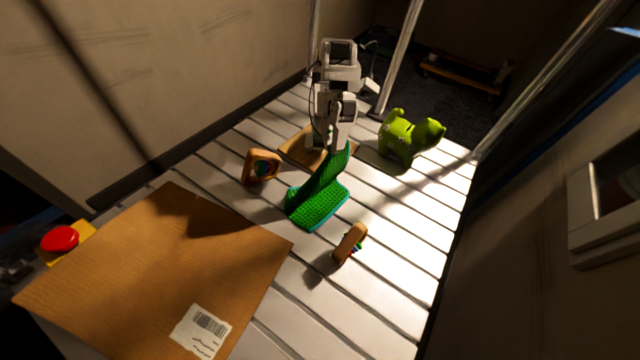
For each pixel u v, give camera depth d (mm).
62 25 801
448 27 2463
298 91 782
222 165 563
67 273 347
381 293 425
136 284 390
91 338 342
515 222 826
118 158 1169
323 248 464
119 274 385
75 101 927
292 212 498
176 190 496
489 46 2376
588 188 543
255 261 433
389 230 503
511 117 568
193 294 389
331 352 365
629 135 519
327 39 374
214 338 358
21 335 892
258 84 1727
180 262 418
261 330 383
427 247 488
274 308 393
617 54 631
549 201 716
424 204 554
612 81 618
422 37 2647
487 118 2095
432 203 558
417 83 2344
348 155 467
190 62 1229
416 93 2228
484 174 1047
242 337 365
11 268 374
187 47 1179
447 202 565
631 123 532
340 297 414
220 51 1340
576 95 724
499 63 2415
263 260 435
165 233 442
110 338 345
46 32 780
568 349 429
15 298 315
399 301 420
